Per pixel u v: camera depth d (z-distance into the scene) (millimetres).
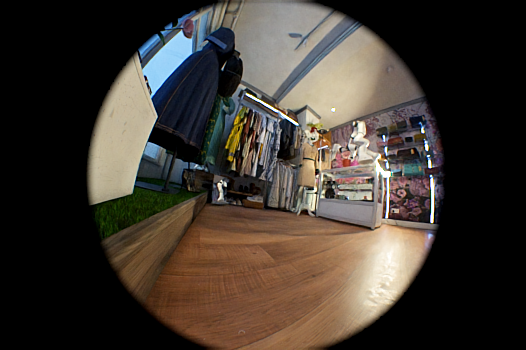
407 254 381
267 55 1649
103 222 88
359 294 199
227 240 488
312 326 129
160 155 1389
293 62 1708
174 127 455
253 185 2275
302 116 2891
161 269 187
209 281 218
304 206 2021
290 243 587
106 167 133
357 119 2659
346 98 2173
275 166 2232
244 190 2190
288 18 973
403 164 1621
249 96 2186
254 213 1391
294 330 123
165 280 169
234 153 1661
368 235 859
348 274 302
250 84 2401
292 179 2288
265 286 243
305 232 856
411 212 1348
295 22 1014
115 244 70
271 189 2116
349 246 585
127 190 236
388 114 1941
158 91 408
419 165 1246
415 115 1395
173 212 260
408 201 1438
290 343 98
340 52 1193
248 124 1774
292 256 437
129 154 214
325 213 1804
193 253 313
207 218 752
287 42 1355
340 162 2998
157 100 388
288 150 2298
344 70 1567
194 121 573
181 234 367
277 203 2053
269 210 1970
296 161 2732
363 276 278
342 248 554
